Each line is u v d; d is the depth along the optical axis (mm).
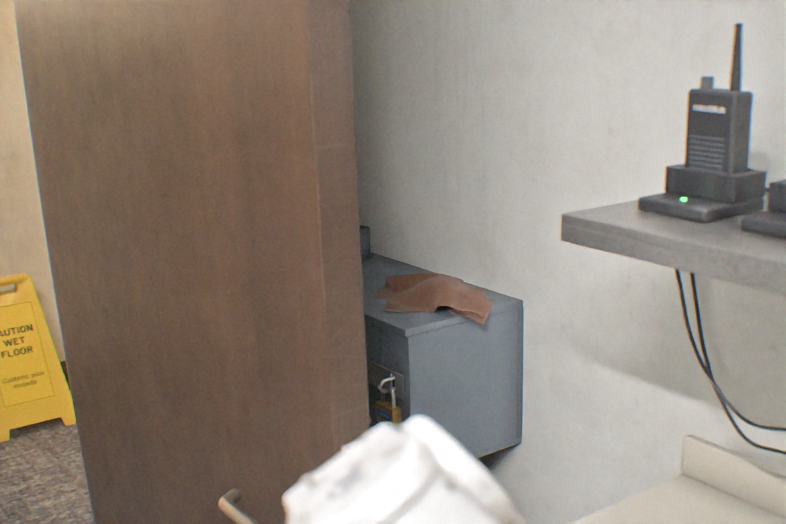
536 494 1509
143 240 1316
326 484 507
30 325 3407
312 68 888
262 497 1192
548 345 1411
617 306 1287
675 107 1140
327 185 929
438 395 1380
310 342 1002
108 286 1478
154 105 1187
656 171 1185
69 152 1490
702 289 1169
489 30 1360
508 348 1436
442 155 1506
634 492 1337
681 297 1131
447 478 480
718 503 1163
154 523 1571
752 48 1040
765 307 1103
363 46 1605
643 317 1254
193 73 1081
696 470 1217
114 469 1682
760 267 811
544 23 1275
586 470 1405
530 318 1429
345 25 896
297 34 891
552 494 1478
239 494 1174
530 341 1440
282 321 1041
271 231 1015
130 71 1226
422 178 1559
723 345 1162
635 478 1329
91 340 1613
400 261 1653
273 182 989
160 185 1226
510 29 1327
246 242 1067
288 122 939
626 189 1229
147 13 1147
